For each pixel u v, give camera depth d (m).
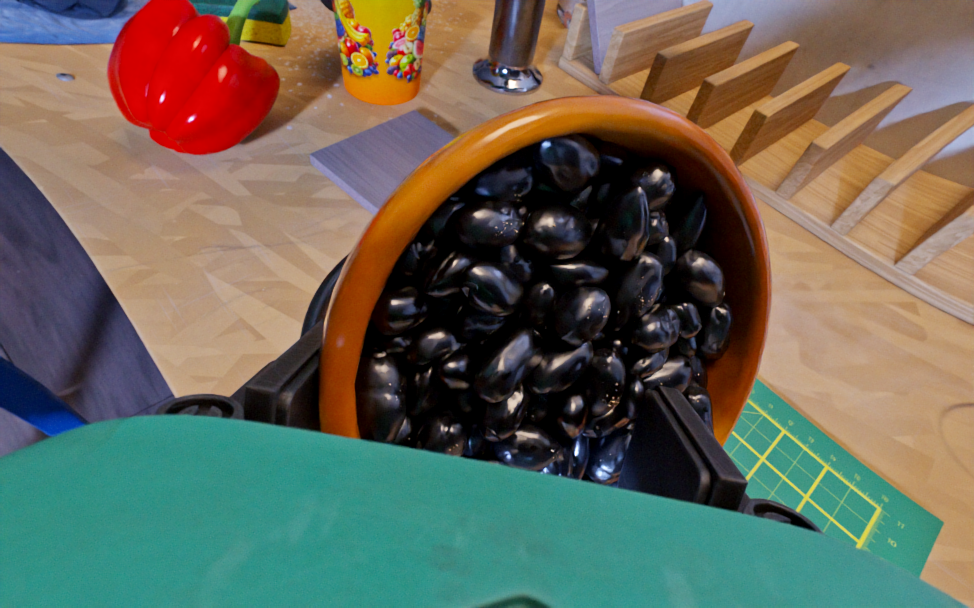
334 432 0.096
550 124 0.096
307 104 0.415
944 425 0.308
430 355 0.109
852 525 0.257
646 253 0.123
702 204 0.127
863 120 0.406
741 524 0.056
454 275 0.103
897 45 0.466
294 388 0.091
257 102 0.342
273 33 0.454
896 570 0.055
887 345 0.342
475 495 0.051
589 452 0.136
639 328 0.123
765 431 0.283
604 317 0.113
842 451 0.282
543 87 0.488
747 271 0.136
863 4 0.469
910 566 0.250
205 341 0.270
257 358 0.269
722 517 0.056
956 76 0.454
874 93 0.486
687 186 0.130
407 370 0.122
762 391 0.300
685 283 0.130
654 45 0.496
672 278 0.135
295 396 0.090
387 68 0.405
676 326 0.128
